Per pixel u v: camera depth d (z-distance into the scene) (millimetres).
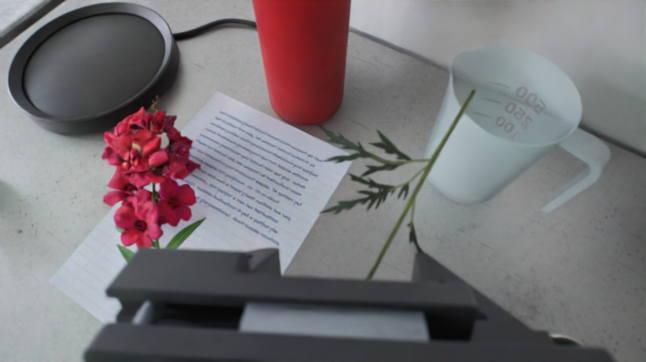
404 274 303
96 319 288
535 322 284
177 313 92
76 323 286
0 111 385
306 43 277
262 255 125
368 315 80
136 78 382
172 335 74
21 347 278
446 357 68
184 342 72
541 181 341
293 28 265
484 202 332
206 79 402
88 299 294
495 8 335
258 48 423
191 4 460
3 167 353
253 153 357
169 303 92
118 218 280
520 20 331
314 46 281
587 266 304
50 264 308
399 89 393
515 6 324
